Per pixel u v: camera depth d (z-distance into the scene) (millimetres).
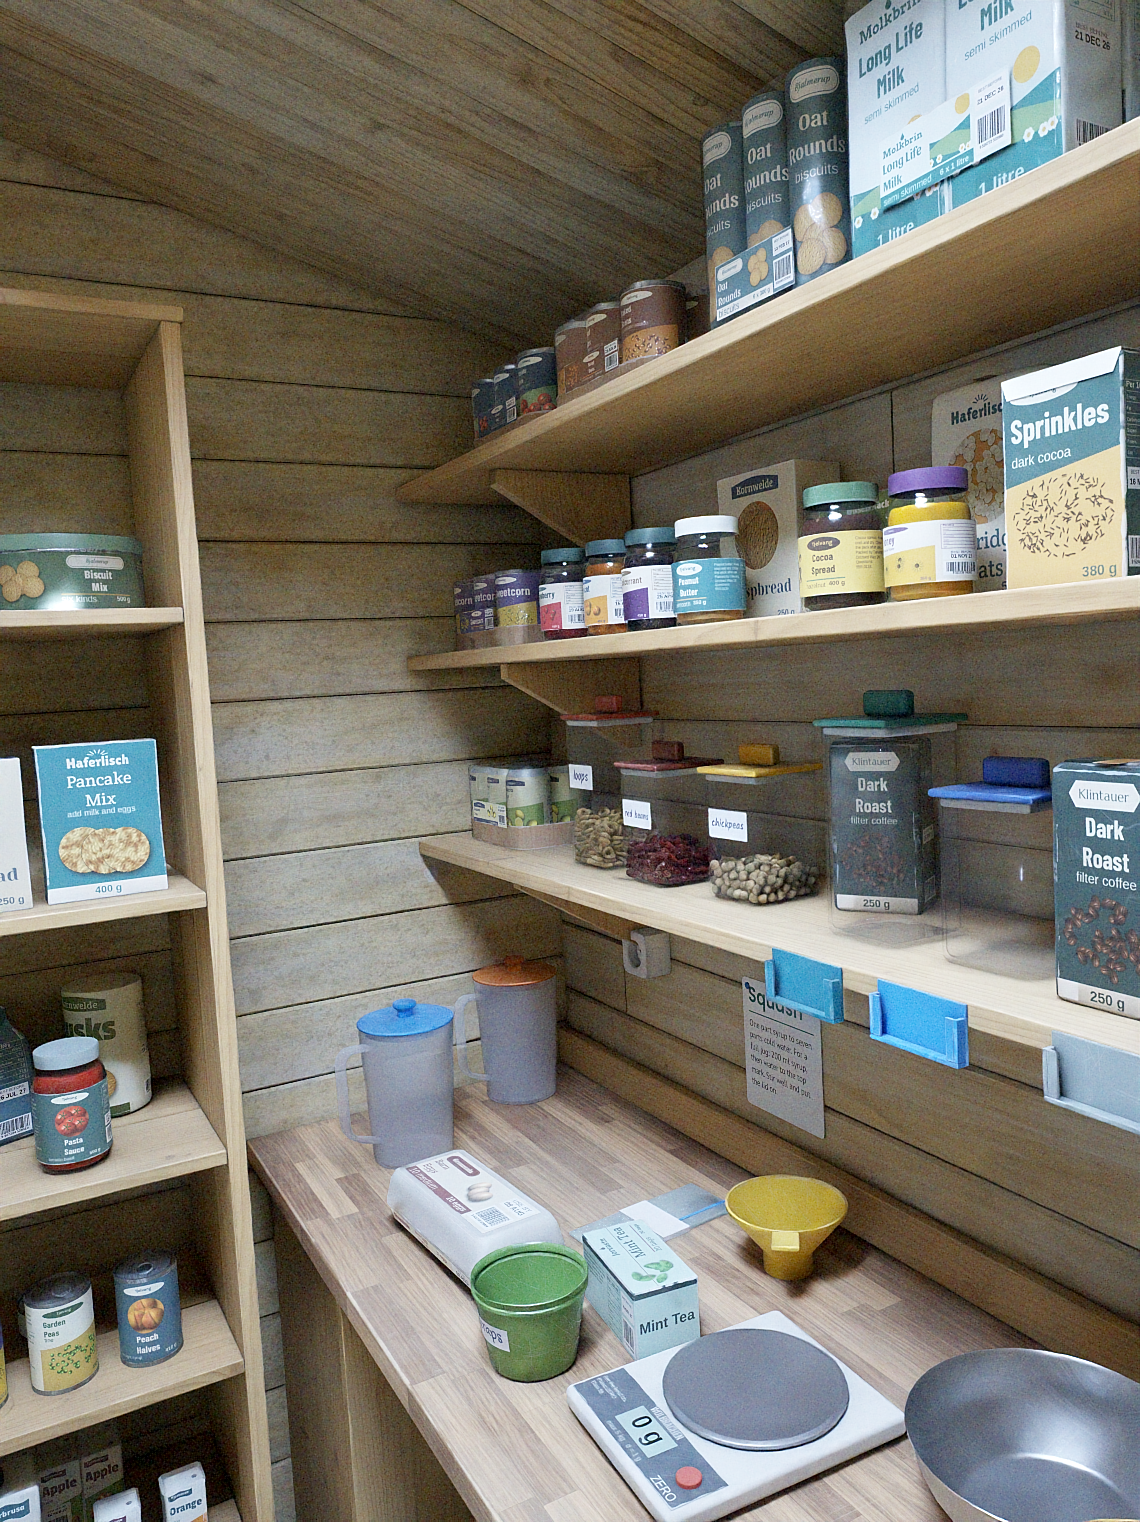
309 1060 1691
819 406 1226
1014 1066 1080
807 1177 1265
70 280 1489
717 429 1317
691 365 1031
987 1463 895
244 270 1598
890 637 1127
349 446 1683
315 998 1691
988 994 811
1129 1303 991
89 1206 1546
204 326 1574
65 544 1257
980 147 746
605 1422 943
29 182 1463
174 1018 1592
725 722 1446
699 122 1150
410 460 1731
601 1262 1125
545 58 1098
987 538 945
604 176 1277
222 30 1146
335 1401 1422
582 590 1387
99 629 1307
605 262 1471
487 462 1442
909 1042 847
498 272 1553
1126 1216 986
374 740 1721
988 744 1075
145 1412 1594
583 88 1131
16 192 1453
